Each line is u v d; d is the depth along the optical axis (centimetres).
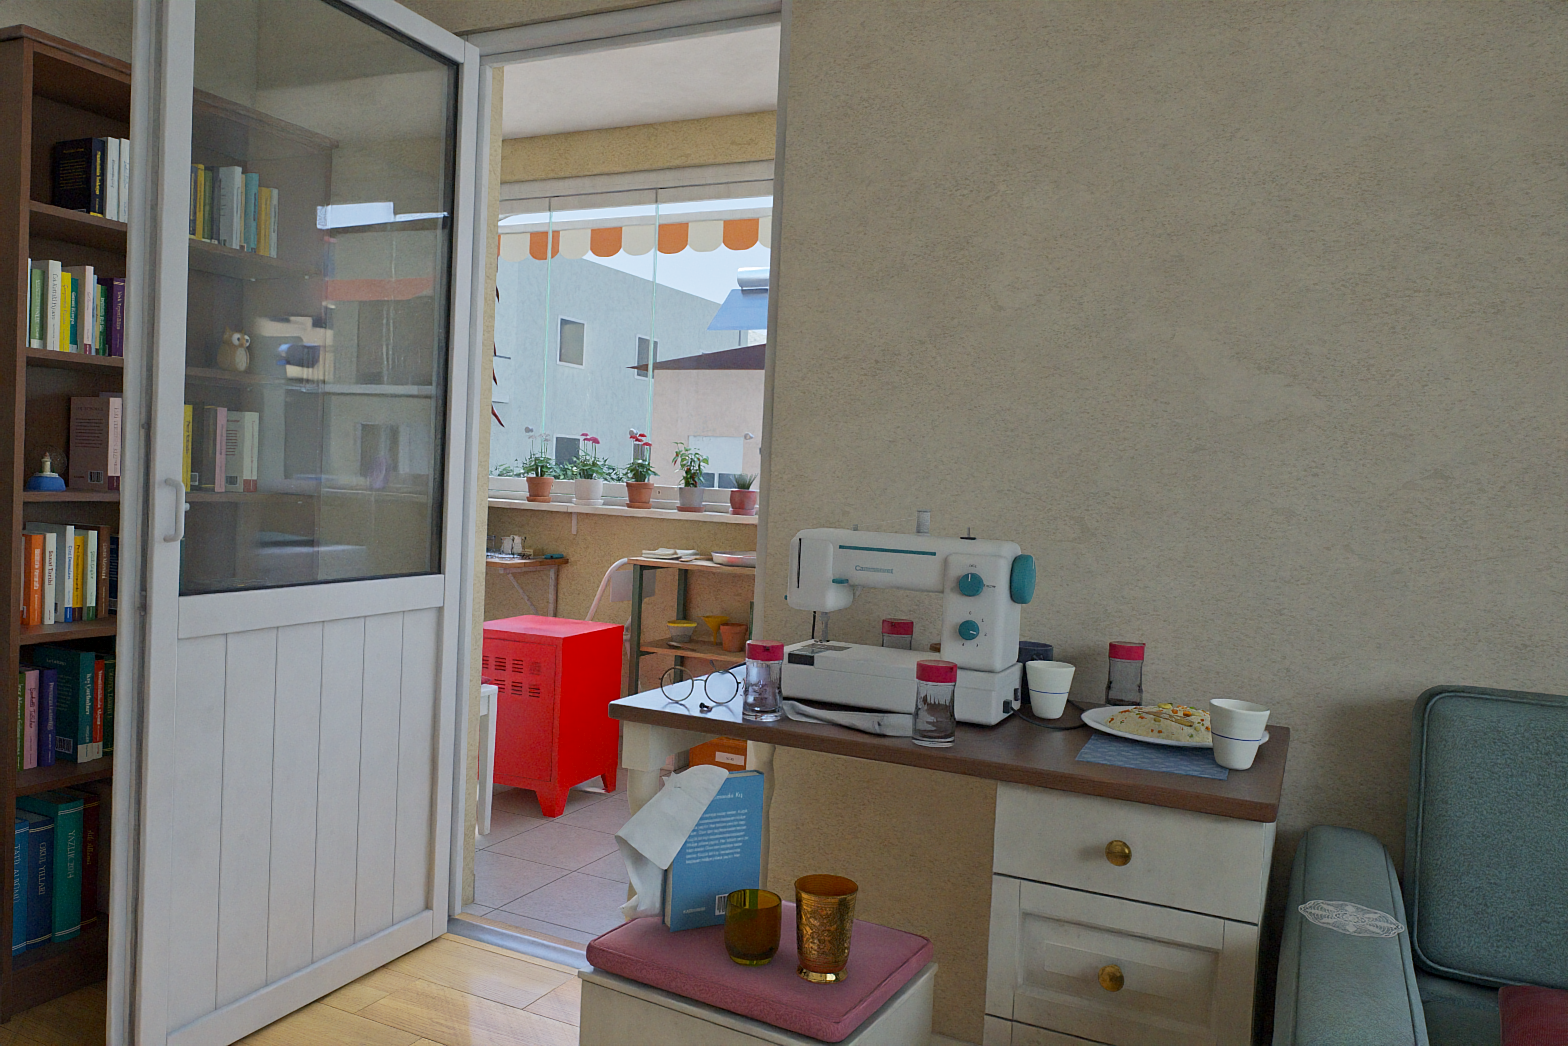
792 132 230.7
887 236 222.1
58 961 231.2
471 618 279.3
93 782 254.5
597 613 493.5
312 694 232.0
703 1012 151.6
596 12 253.0
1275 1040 119.6
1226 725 156.6
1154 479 201.0
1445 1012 155.5
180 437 199.0
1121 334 203.2
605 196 495.8
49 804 237.3
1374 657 186.4
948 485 217.4
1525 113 176.5
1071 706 199.3
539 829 356.8
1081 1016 153.8
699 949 160.1
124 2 264.3
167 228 194.4
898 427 221.6
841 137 226.1
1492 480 179.0
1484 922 163.2
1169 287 199.5
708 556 446.3
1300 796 191.4
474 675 290.2
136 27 192.6
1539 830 162.4
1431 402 182.4
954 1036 218.1
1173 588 199.8
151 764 197.5
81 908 242.9
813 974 151.0
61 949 234.0
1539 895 160.8
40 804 238.6
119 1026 199.9
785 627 232.7
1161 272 200.1
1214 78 195.9
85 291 240.3
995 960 158.9
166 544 197.7
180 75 195.0
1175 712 174.8
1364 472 186.7
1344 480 188.0
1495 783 165.3
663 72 417.0
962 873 217.1
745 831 170.3
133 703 198.1
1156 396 200.7
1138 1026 150.6
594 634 384.7
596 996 161.0
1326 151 188.6
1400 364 184.3
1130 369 202.6
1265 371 193.0
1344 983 122.7
